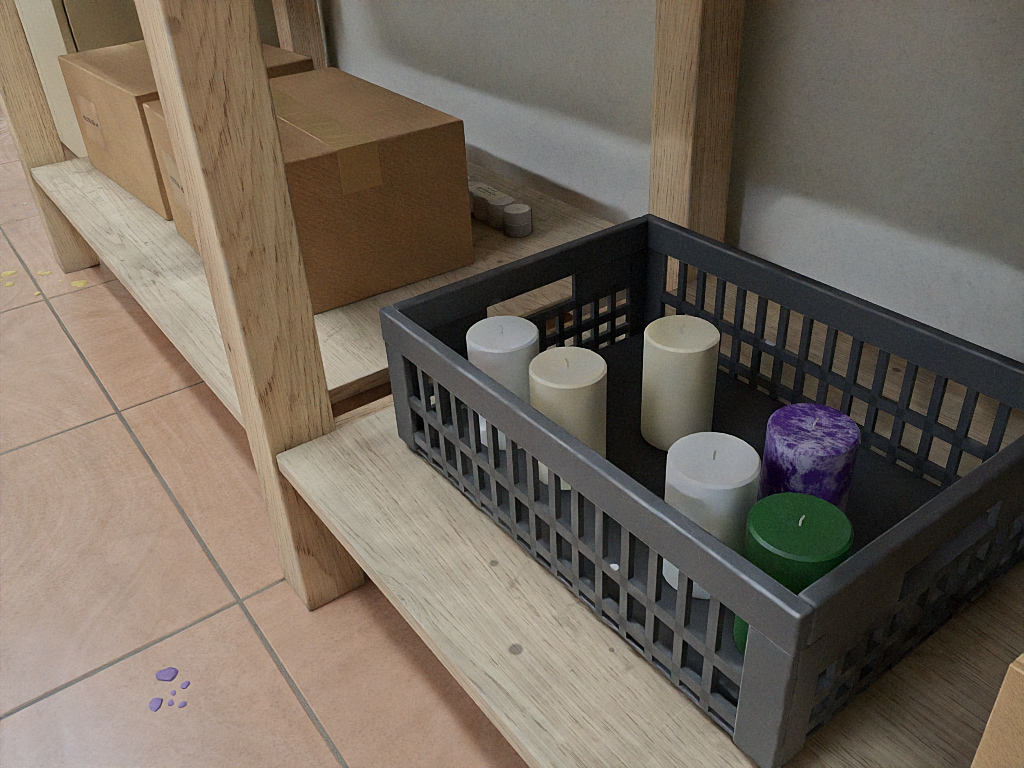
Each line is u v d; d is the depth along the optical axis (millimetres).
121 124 1279
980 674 558
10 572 969
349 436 809
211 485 1081
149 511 1045
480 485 684
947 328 882
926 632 560
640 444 754
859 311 684
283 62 1304
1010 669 349
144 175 1285
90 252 1637
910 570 617
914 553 479
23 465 1135
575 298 836
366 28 1633
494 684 570
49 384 1301
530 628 608
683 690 544
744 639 554
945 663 567
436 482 747
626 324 896
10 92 1457
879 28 829
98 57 1397
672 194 996
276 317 735
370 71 1680
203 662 851
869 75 854
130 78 1265
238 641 871
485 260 1115
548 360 686
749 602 452
